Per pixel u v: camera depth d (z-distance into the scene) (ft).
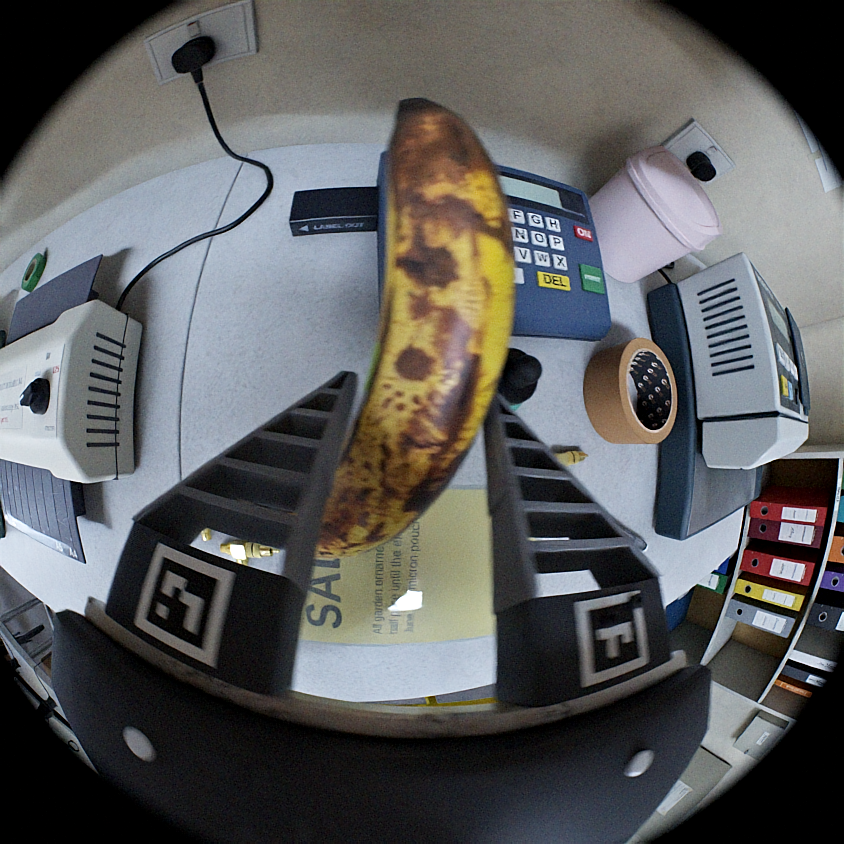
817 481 1.116
